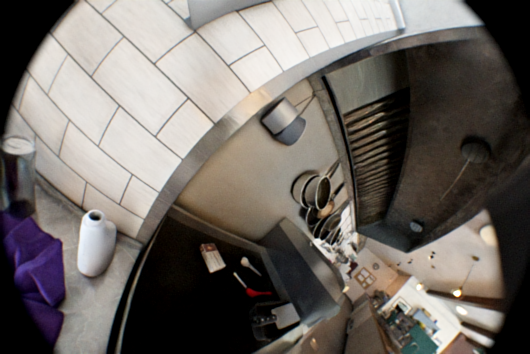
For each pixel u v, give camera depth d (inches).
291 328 10.51
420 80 8.86
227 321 8.42
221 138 8.38
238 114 8.04
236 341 6.81
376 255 170.69
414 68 8.17
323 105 19.42
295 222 34.23
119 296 3.67
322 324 58.32
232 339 6.81
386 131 20.44
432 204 22.47
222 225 23.72
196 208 19.55
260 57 6.30
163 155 6.94
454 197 13.81
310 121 21.07
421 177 22.68
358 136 23.26
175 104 5.83
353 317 80.69
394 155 24.95
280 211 29.14
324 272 16.90
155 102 5.07
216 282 12.14
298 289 17.35
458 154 9.43
